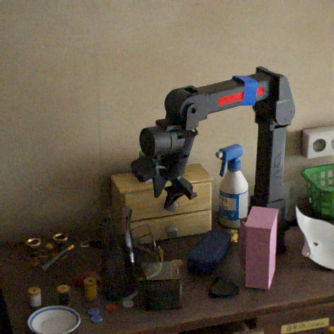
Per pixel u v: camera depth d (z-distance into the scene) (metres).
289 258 2.227
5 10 2.092
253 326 2.059
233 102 2.004
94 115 2.257
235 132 2.391
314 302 2.076
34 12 2.113
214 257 2.166
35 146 2.244
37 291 2.031
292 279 2.141
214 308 2.036
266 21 2.291
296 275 2.156
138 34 2.207
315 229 2.253
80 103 2.233
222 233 2.264
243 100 2.017
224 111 2.357
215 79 2.313
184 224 2.303
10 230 2.314
